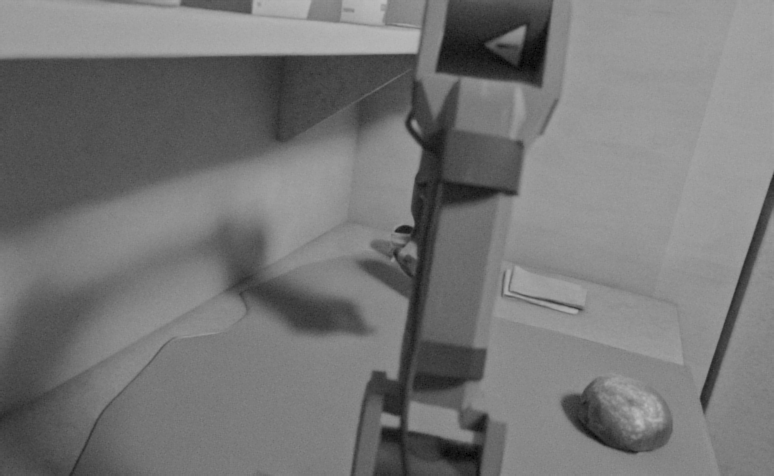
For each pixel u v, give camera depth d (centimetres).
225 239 98.2
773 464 121.6
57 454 61.5
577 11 112.9
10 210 61.5
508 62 37.8
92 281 73.9
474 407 37.4
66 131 65.5
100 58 67.4
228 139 92.8
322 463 63.9
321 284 106.3
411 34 64.2
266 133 102.2
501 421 36.0
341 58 96.8
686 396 83.7
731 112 106.0
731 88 105.3
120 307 79.4
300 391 75.6
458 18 37.2
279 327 90.2
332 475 62.4
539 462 67.6
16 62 58.5
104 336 77.9
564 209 121.4
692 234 112.7
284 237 116.6
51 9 25.3
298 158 114.5
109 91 69.6
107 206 73.3
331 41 48.3
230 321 91.0
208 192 91.2
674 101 109.3
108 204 73.4
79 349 74.5
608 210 118.0
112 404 69.6
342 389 76.9
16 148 60.5
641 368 89.9
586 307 109.3
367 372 81.3
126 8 29.0
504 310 104.5
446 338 35.9
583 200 119.5
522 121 34.3
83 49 27.1
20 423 65.2
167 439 64.9
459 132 33.9
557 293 111.7
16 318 65.1
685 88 108.2
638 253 117.3
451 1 37.3
